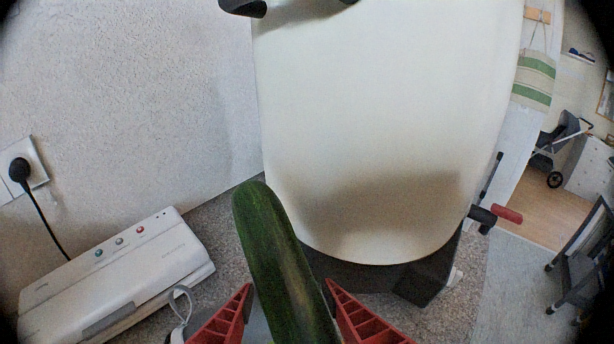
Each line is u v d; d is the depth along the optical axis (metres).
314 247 0.252
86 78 0.229
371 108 0.143
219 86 0.428
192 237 0.310
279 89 0.184
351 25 0.120
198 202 0.488
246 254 0.124
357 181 0.178
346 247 0.224
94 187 0.292
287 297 0.103
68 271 0.215
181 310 0.266
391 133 0.147
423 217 0.184
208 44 0.370
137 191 0.363
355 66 0.133
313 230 0.237
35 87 0.165
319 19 0.128
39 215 0.211
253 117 0.528
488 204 1.310
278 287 0.107
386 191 0.173
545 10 0.539
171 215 0.352
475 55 0.106
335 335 0.097
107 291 0.207
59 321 0.143
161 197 0.409
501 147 1.114
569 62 1.258
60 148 0.227
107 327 0.175
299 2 0.129
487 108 0.130
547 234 1.162
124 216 0.352
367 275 0.247
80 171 0.264
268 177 0.283
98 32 0.214
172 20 0.298
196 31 0.340
